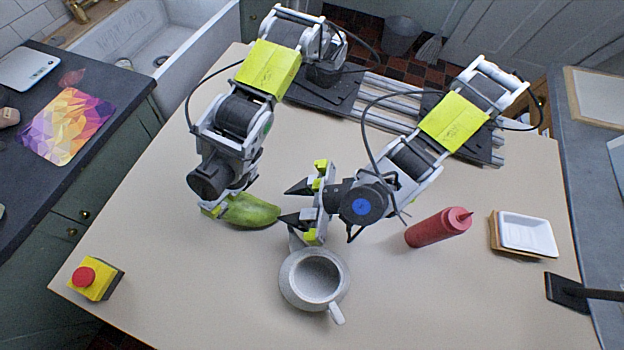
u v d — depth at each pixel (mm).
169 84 956
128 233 586
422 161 389
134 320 496
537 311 504
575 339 483
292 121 743
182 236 587
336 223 605
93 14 1071
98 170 806
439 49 2044
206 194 415
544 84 1096
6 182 645
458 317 499
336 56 606
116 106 772
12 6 865
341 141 712
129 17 1152
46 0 947
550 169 673
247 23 1286
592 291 472
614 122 866
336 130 729
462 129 375
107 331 1203
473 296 518
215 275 547
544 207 618
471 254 563
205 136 401
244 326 497
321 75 709
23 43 934
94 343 1175
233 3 1107
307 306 463
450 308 508
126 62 1141
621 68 1809
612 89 948
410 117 746
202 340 482
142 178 655
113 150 826
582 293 484
